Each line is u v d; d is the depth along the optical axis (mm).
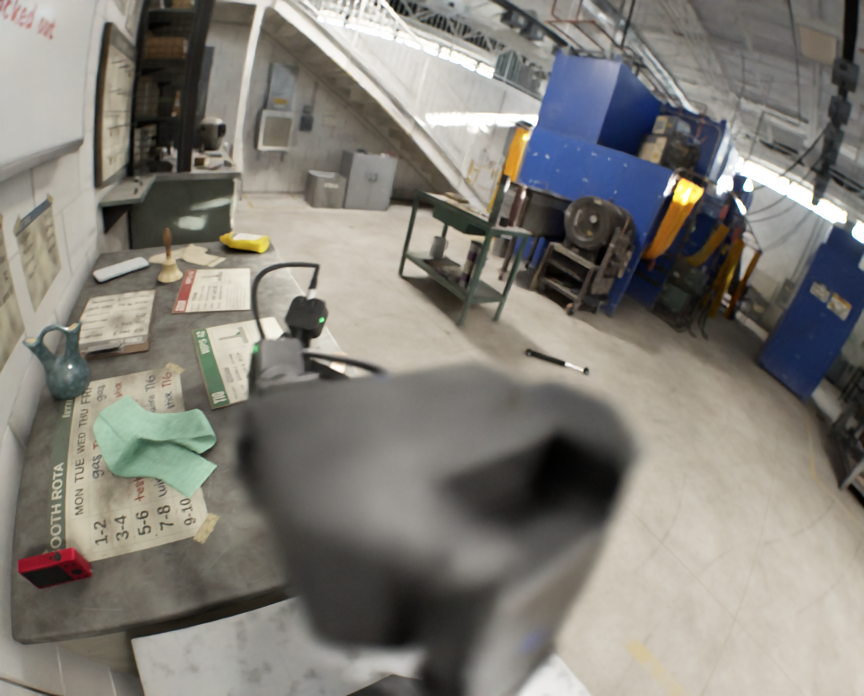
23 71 246
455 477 69
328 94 4741
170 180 1543
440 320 2779
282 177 5237
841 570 1219
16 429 363
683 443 2172
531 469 85
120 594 290
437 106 5821
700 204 3760
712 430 2422
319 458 65
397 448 70
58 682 205
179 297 856
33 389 453
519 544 69
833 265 3163
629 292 4992
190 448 501
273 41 3702
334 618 59
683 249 5228
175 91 2226
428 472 66
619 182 3472
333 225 4303
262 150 4774
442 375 126
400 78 5063
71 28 351
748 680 755
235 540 416
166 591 322
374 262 3495
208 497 454
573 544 67
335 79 4567
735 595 1153
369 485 58
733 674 799
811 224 6461
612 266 3205
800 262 7063
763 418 2915
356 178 4941
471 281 2571
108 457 433
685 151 3140
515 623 59
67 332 448
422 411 97
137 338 675
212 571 368
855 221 5135
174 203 1646
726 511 1658
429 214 6127
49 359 430
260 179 5049
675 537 1457
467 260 2696
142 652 241
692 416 2527
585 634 1016
